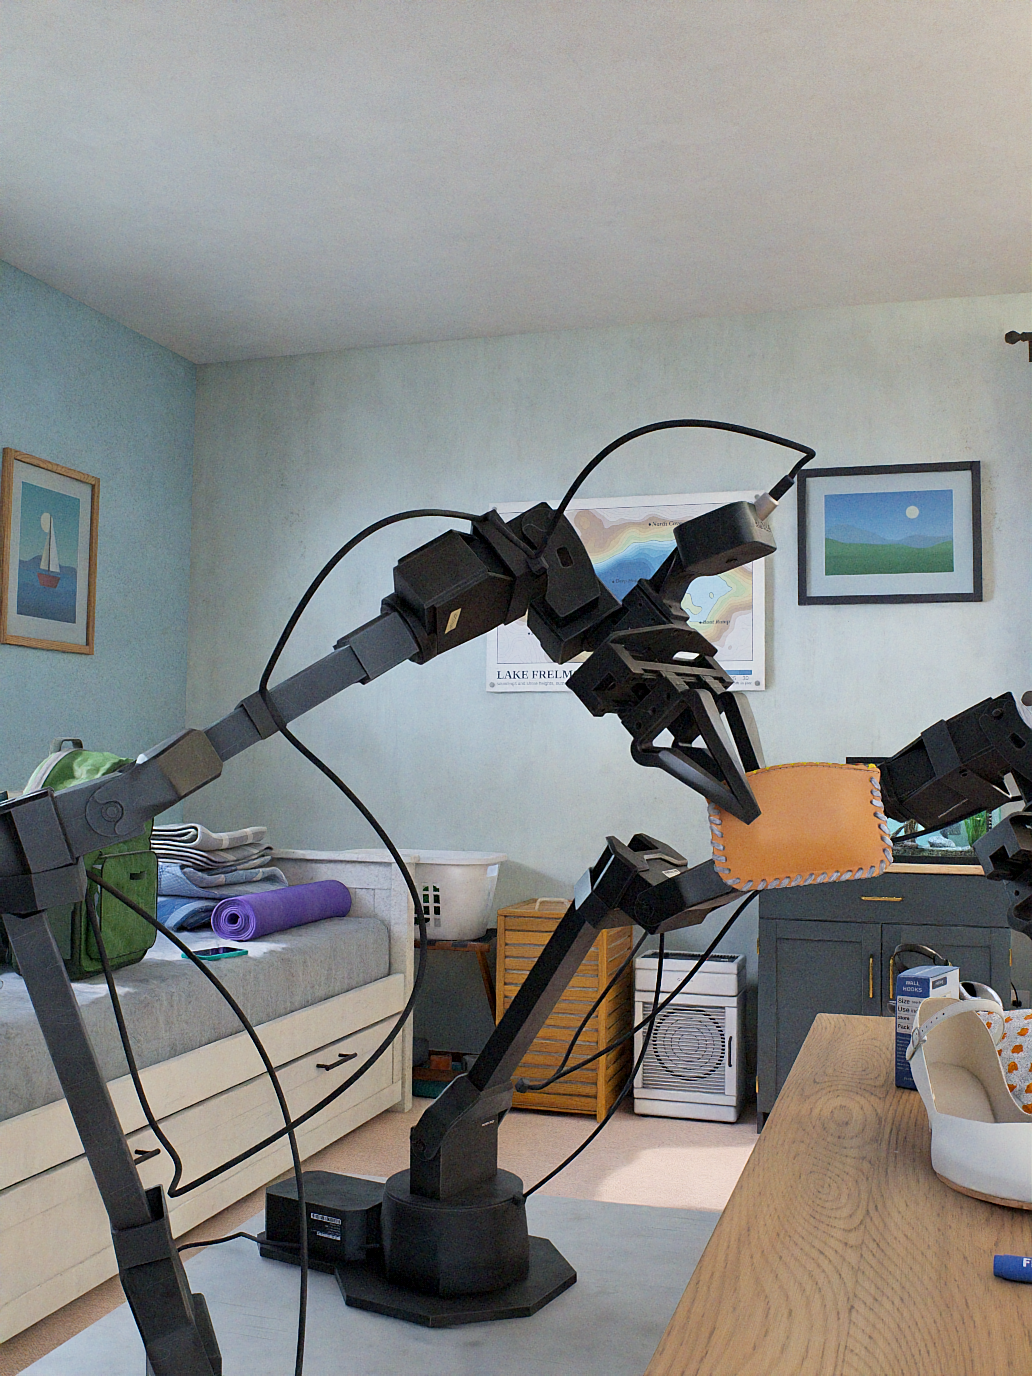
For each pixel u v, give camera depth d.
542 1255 1.181
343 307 4.111
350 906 3.850
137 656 4.358
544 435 4.304
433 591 0.747
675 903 1.005
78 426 4.055
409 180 3.190
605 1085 3.716
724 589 4.070
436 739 4.349
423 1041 4.094
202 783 0.704
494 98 2.781
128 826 0.678
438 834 4.325
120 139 2.972
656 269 3.760
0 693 3.705
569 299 4.019
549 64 2.638
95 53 2.595
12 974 2.710
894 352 3.983
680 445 4.165
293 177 3.176
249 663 4.575
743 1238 0.760
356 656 0.754
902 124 2.859
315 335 4.389
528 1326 1.048
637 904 1.027
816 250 3.595
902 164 3.056
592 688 0.712
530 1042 1.144
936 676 3.887
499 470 4.343
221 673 4.606
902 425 3.962
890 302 3.992
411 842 4.352
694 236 3.515
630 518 4.174
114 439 4.237
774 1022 3.602
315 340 4.442
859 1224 0.783
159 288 3.946
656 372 4.204
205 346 4.512
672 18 2.461
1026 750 0.882
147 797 0.682
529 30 2.511
